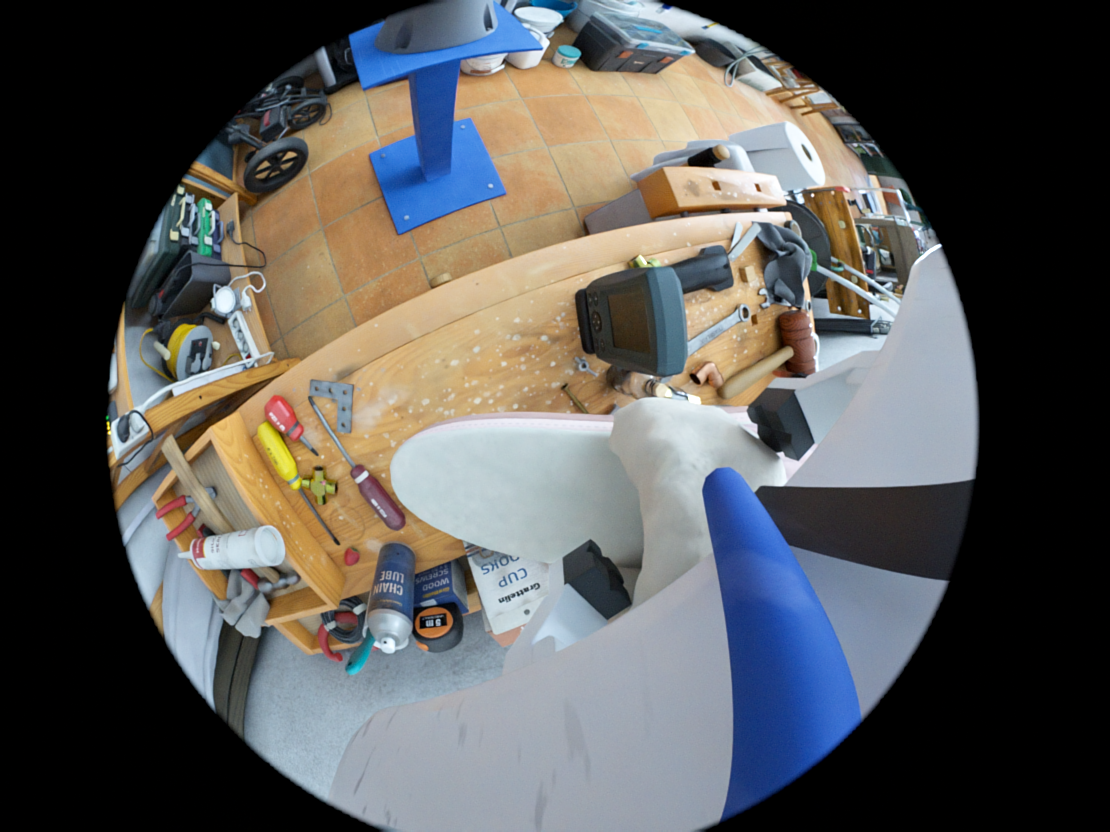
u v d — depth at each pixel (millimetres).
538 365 391
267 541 268
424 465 139
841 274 844
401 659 438
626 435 96
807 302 486
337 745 237
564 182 1066
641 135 1050
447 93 432
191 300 486
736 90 989
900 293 898
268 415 280
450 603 387
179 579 271
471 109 847
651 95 965
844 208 624
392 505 368
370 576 411
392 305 1052
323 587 330
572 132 988
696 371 438
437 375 362
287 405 302
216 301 567
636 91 944
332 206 846
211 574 278
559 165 1034
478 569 371
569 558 84
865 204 1480
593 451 124
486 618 332
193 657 159
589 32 574
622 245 372
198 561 215
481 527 143
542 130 959
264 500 291
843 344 835
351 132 734
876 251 1318
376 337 328
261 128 377
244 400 835
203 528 282
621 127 1018
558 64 800
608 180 1102
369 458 365
